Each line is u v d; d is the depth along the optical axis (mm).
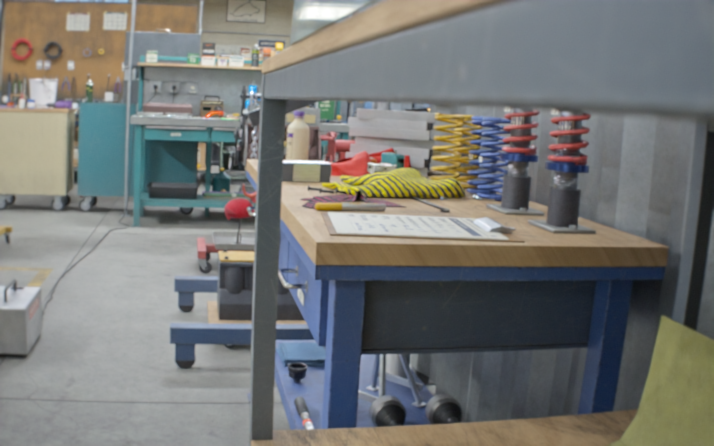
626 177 1446
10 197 6689
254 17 15125
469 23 239
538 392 1810
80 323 3367
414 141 2326
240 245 4511
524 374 1867
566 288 1330
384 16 345
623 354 1459
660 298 1348
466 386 2334
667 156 1339
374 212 1468
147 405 2517
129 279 4259
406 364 2103
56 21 8806
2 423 2239
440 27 268
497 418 2082
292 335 2951
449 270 1177
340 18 447
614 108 156
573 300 1337
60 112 6306
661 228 1355
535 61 191
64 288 3952
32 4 8707
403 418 1906
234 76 6509
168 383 2738
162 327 3413
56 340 3100
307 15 577
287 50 708
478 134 1903
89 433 2251
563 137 1350
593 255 1224
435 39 274
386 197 1704
